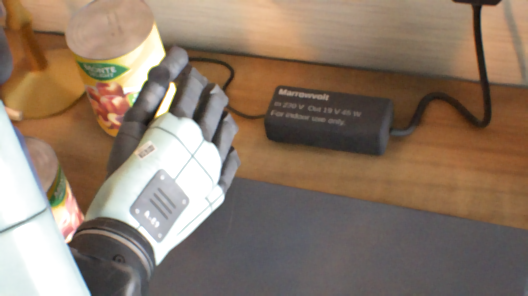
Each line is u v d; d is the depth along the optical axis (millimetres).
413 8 901
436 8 893
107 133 960
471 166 883
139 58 887
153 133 737
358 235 823
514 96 923
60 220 825
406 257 805
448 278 788
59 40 1050
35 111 985
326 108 908
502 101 922
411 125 913
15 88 999
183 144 741
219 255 830
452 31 908
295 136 913
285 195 857
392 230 822
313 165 907
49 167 813
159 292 817
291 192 858
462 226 815
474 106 923
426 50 935
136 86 905
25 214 324
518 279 779
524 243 798
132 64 887
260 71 985
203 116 768
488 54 917
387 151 905
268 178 905
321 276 805
